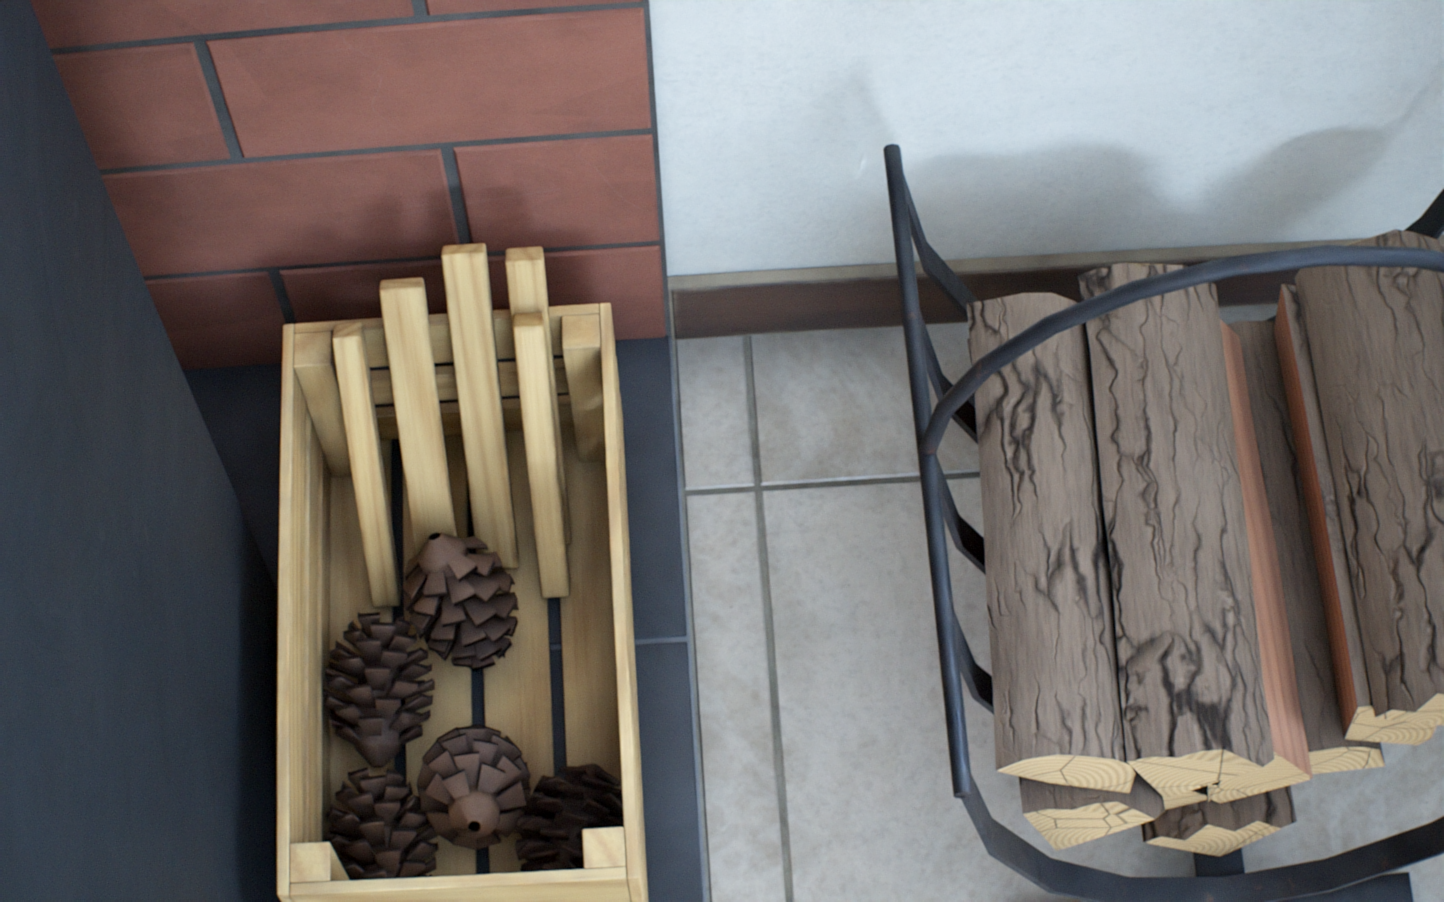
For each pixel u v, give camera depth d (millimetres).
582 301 1618
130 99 1380
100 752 1058
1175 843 1434
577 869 1337
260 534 1608
